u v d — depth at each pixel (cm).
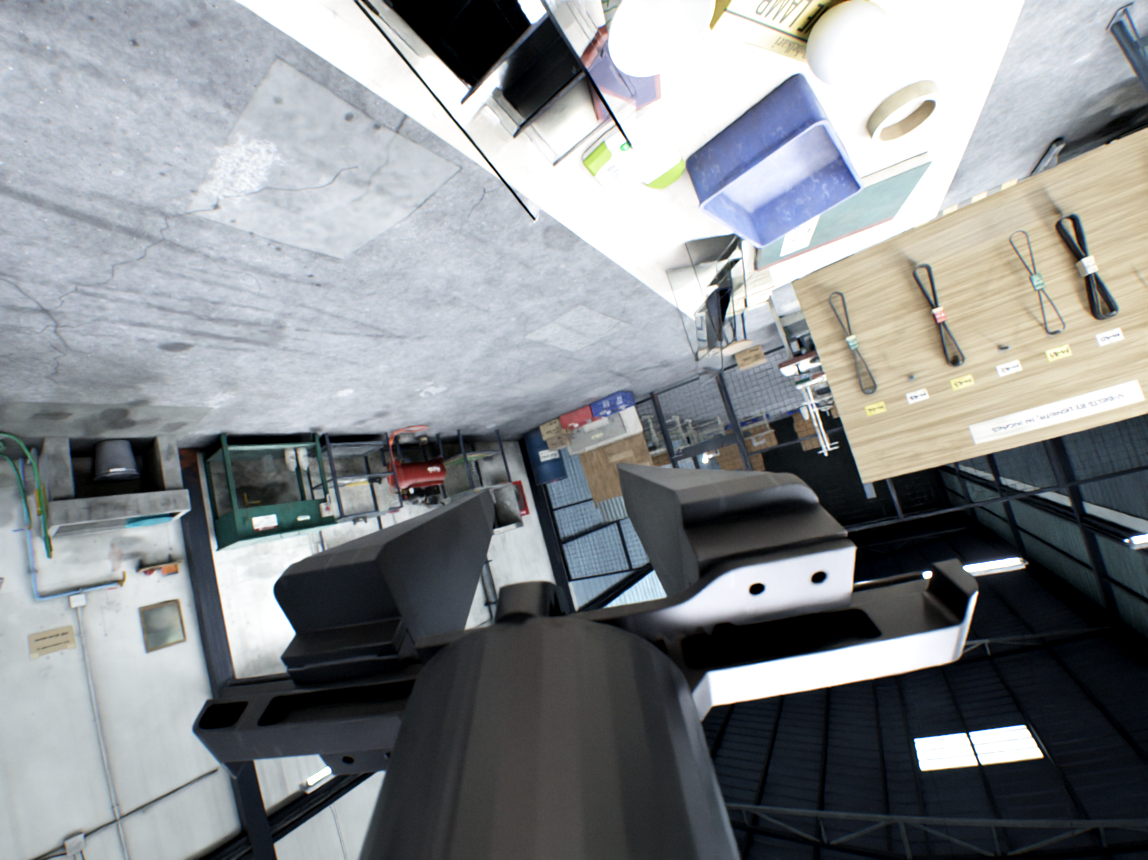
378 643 10.0
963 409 201.0
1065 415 180.9
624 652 7.3
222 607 360.4
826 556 8.2
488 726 6.0
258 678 11.0
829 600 8.6
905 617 8.6
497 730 5.9
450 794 5.3
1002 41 52.4
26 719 260.1
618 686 6.6
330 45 35.7
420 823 5.1
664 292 106.4
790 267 111.5
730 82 50.7
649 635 9.0
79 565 305.3
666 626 8.9
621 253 83.4
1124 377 169.5
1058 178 177.2
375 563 10.0
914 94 57.0
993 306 193.0
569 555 790.6
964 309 199.0
